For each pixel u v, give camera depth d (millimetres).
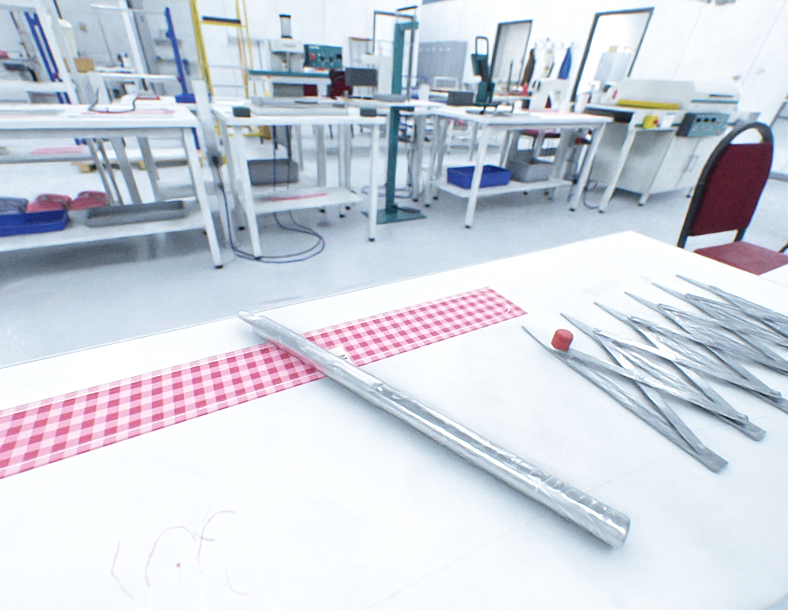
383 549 165
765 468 210
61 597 145
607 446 218
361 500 183
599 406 245
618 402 249
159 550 160
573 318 331
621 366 281
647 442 222
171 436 209
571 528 177
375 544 167
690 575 162
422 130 3158
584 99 3256
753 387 259
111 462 194
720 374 269
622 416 238
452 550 166
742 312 358
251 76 2052
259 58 7434
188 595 147
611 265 437
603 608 150
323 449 207
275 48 2055
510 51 12865
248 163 2986
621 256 461
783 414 247
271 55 2143
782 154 5127
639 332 321
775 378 277
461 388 253
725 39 5363
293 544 165
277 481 190
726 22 5313
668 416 235
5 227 1823
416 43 8706
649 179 3614
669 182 3747
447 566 161
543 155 4179
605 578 160
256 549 163
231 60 7240
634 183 3742
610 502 189
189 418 218
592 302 361
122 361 259
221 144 5426
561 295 369
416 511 180
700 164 3850
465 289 370
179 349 273
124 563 156
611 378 269
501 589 154
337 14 7666
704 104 3344
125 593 147
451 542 169
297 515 176
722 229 1531
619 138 3769
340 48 2251
